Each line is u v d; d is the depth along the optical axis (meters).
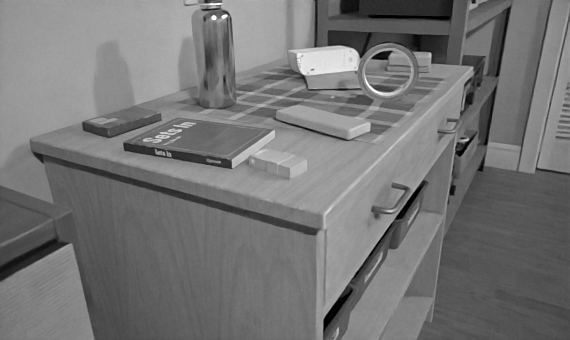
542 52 2.295
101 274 0.786
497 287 1.636
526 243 1.891
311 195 0.520
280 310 0.590
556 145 2.469
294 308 0.575
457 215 2.111
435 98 0.895
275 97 0.923
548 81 2.326
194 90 0.997
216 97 0.844
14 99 0.712
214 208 0.585
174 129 0.705
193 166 0.605
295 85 1.018
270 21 1.290
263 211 0.524
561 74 2.342
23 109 0.727
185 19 0.999
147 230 0.675
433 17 1.451
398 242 1.144
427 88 0.965
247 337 0.644
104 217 0.720
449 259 1.796
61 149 0.687
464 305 1.552
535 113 2.407
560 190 2.328
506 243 1.893
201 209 0.599
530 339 1.409
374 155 0.628
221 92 0.842
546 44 2.275
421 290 1.451
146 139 0.665
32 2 0.708
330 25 1.480
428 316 1.473
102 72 0.841
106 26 0.830
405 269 1.081
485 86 2.175
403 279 1.047
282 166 0.562
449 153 1.251
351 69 1.100
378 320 0.927
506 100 2.470
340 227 0.570
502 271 1.721
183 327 0.716
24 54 0.713
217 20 0.793
